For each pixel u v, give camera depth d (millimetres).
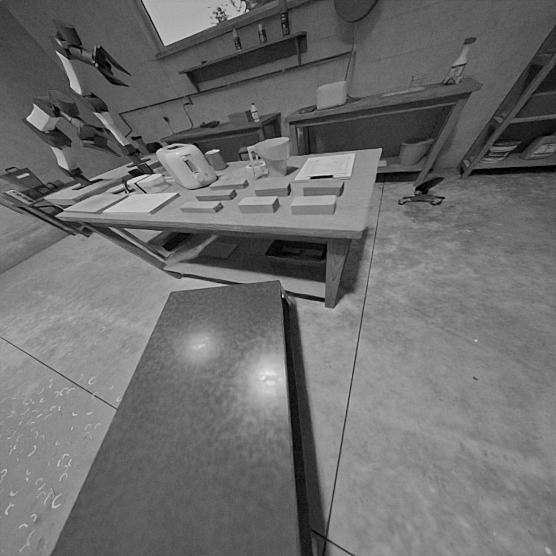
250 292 849
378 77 1646
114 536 421
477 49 1383
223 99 2124
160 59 1947
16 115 2099
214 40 1712
